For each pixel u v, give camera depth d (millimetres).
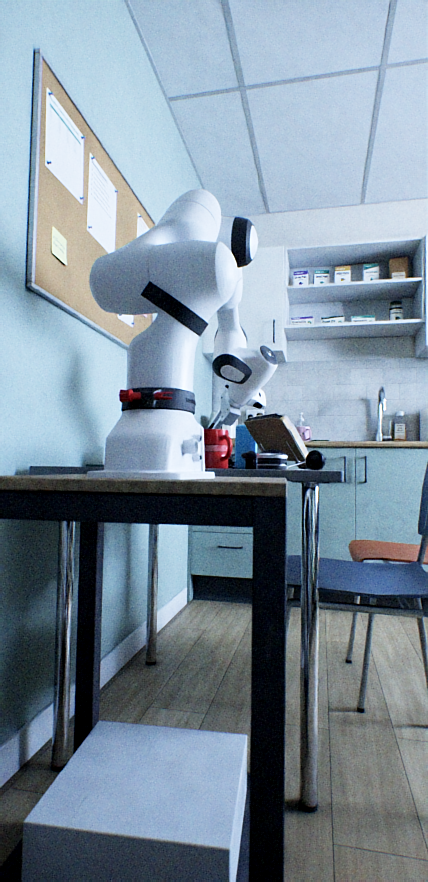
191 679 1753
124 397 760
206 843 650
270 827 558
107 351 1734
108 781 775
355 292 3072
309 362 3271
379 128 2537
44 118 1311
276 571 572
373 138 2609
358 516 2608
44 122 1311
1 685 1165
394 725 1457
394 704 1589
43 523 1338
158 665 1873
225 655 1985
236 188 3098
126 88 1891
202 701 1588
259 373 1414
